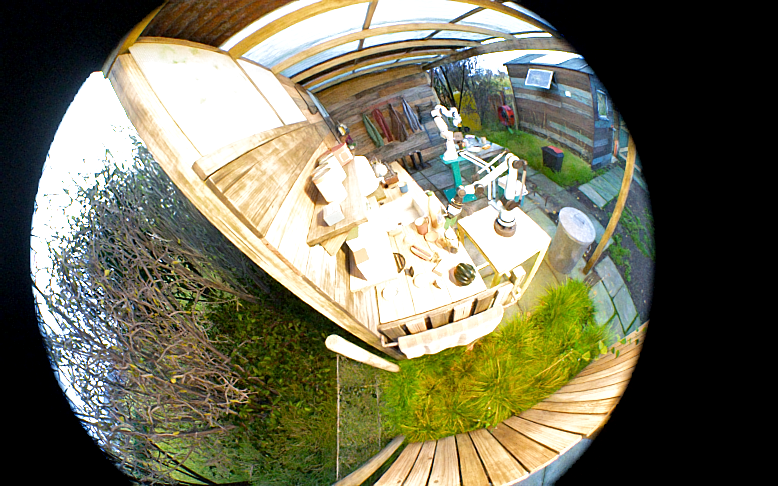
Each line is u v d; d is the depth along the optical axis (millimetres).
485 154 1616
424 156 3392
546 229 1196
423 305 821
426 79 2090
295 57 702
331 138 1735
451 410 871
